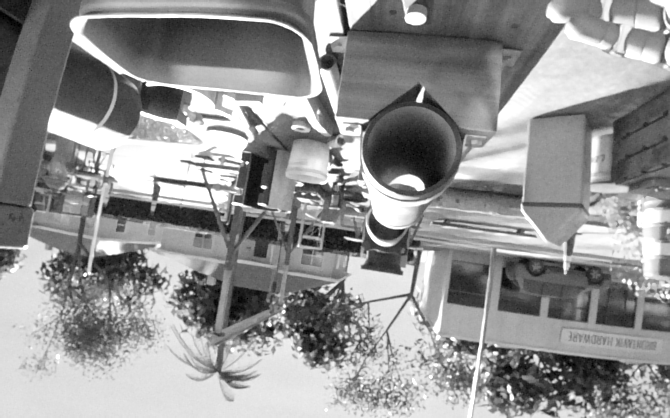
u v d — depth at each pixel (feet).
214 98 2.219
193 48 1.240
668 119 5.550
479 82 1.459
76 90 1.406
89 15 0.867
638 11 0.522
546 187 7.573
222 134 3.473
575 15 0.540
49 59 1.030
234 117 3.031
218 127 3.393
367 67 1.541
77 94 1.418
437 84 1.485
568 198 7.234
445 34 1.499
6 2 0.987
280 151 3.880
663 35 0.476
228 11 0.861
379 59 1.537
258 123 3.097
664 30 0.502
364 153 1.482
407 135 1.832
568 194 7.246
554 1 0.590
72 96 1.401
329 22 1.546
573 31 0.544
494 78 1.451
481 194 16.301
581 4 0.572
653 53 0.488
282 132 3.254
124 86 1.697
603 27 0.523
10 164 0.961
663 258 10.104
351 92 1.539
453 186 16.462
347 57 1.560
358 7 1.417
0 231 0.954
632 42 0.507
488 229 27.826
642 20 0.524
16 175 0.985
